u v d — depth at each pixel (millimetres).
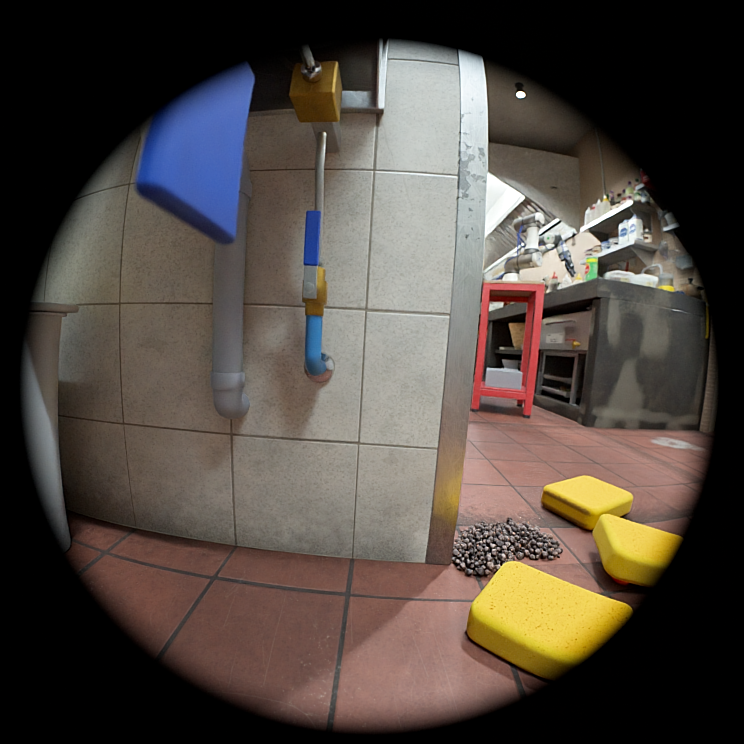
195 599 366
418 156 401
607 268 2425
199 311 441
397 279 425
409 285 426
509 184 2792
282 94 383
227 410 414
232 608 362
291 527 482
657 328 1426
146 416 467
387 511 471
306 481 470
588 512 565
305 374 448
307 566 459
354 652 316
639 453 1085
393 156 402
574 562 477
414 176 405
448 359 435
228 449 468
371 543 480
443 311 428
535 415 1765
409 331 434
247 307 438
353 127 398
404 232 416
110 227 428
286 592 401
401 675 288
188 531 492
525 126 2628
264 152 407
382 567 468
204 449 470
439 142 397
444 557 477
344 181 410
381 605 390
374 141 400
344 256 424
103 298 444
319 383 449
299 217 419
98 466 484
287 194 415
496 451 1073
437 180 405
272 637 326
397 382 444
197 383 456
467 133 391
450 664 302
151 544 462
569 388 2090
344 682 277
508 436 1279
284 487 473
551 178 2761
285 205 417
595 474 876
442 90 385
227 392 407
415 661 306
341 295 431
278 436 462
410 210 412
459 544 509
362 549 482
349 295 430
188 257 431
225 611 355
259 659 294
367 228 417
